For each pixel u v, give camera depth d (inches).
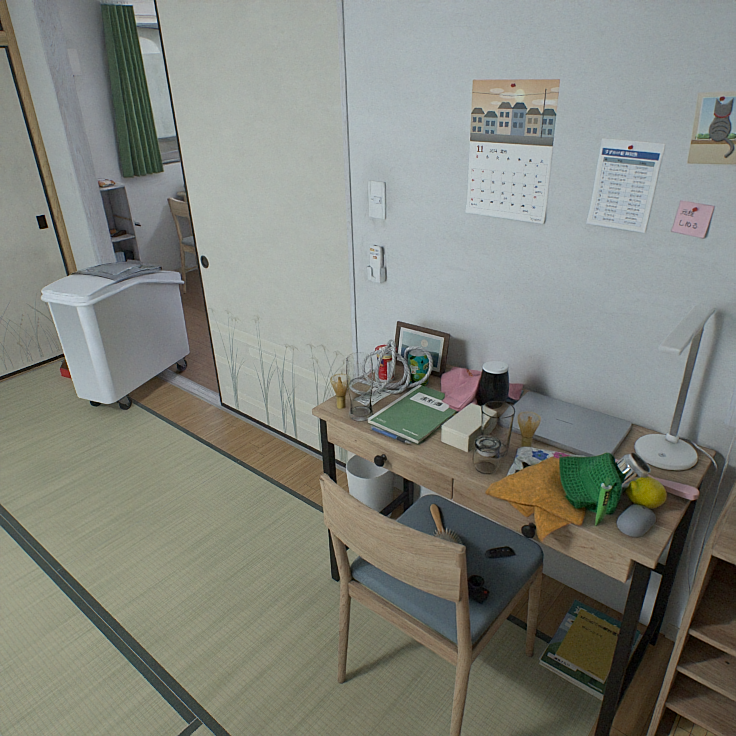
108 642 76.72
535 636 75.44
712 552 49.81
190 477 106.73
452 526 69.28
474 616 58.11
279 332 105.40
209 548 90.97
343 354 96.44
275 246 97.41
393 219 78.35
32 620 80.17
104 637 77.41
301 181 88.10
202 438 117.67
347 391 75.07
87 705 69.24
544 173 63.02
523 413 62.05
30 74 126.80
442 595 50.68
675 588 71.49
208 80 93.02
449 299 77.29
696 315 53.79
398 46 68.59
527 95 61.18
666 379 62.81
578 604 78.44
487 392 68.43
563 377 70.69
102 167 179.20
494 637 75.51
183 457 112.22
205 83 93.73
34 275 141.47
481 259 71.96
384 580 62.47
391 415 68.52
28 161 133.77
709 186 53.76
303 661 73.38
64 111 124.49
